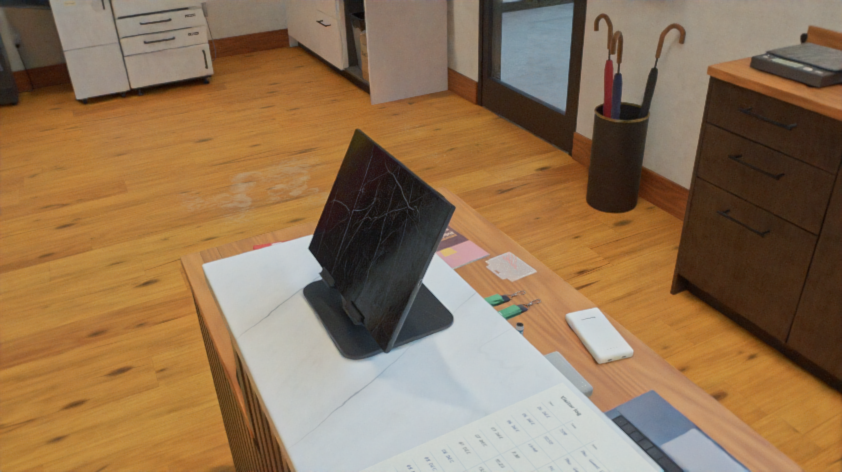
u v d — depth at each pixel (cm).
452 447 64.8
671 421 107.9
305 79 511.7
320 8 500.4
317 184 356.7
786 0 241.0
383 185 79.7
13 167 388.3
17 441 207.3
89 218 331.8
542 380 73.9
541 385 73.2
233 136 417.8
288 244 100.1
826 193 195.0
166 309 265.2
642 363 121.5
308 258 96.6
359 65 488.8
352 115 442.8
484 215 323.0
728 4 263.1
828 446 196.7
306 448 66.6
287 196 345.8
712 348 236.3
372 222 80.1
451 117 434.6
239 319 84.8
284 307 86.7
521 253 154.4
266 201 341.7
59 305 269.2
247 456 134.1
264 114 449.5
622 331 129.5
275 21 581.3
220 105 467.6
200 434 208.6
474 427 66.9
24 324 258.9
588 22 337.3
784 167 205.4
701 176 235.8
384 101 462.1
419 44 455.4
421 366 76.4
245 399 105.1
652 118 315.7
